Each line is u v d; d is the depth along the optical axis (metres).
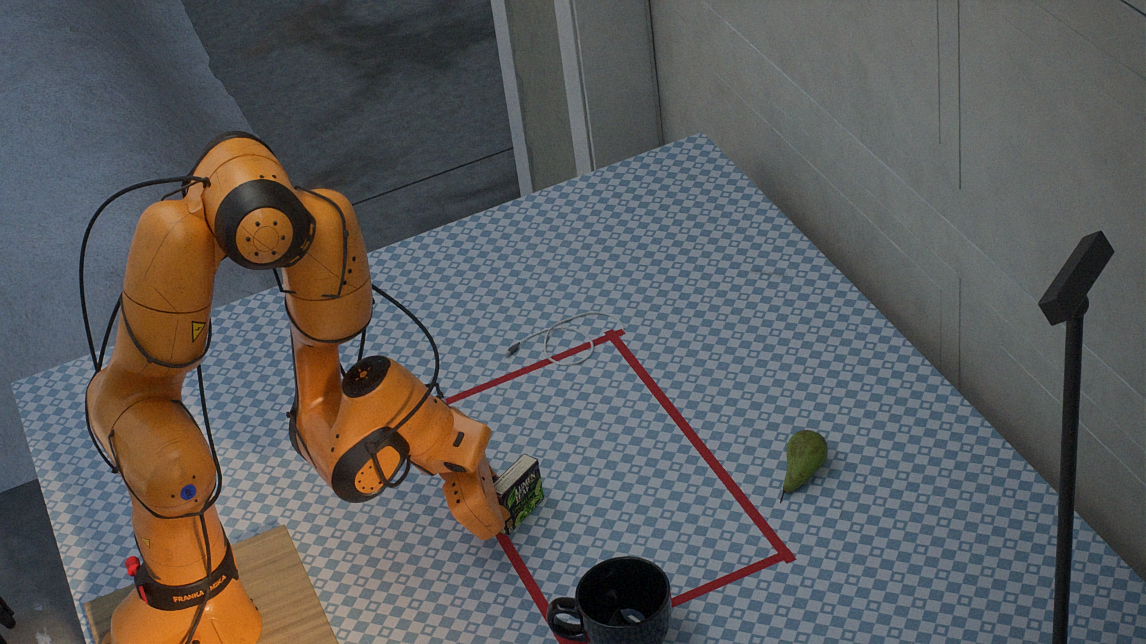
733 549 2.566
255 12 6.066
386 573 2.617
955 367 2.945
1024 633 2.378
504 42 4.186
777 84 3.263
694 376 2.869
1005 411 2.826
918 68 2.745
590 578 2.440
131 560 2.478
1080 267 1.900
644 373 2.890
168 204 2.229
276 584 2.606
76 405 3.013
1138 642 2.340
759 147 3.415
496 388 2.908
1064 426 2.017
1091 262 1.914
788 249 3.095
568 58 3.779
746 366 2.871
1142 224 2.318
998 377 2.814
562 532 2.636
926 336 3.004
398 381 2.424
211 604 2.448
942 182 2.799
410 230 4.950
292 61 5.770
